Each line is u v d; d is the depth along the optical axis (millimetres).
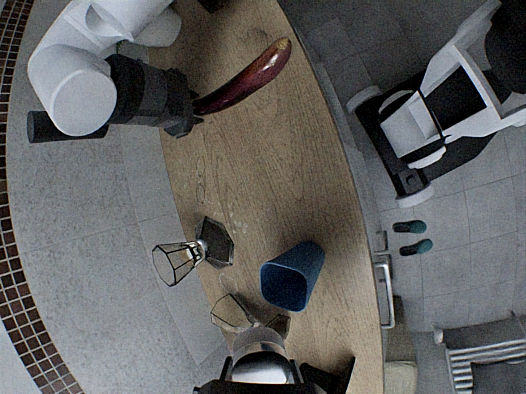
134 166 412
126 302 321
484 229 669
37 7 198
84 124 134
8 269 162
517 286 540
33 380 127
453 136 510
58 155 272
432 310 852
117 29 142
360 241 254
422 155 380
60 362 177
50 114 100
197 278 479
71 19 105
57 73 94
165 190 470
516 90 131
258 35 283
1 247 161
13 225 186
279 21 258
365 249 251
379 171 964
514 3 60
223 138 359
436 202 814
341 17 885
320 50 1004
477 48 530
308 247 266
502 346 454
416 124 337
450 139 523
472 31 146
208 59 352
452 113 273
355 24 856
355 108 844
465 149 589
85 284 268
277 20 260
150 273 384
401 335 645
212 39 338
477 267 696
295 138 284
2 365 102
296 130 281
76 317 234
